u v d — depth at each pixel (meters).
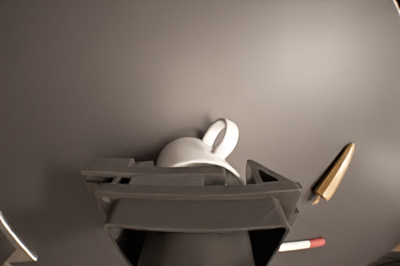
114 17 0.200
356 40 0.248
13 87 0.193
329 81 0.251
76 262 0.248
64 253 0.243
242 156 0.250
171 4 0.207
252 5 0.219
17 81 0.193
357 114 0.270
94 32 0.200
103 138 0.224
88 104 0.215
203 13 0.214
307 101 0.251
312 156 0.267
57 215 0.231
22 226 0.225
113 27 0.203
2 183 0.209
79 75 0.207
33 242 0.232
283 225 0.067
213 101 0.234
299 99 0.249
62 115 0.212
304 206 0.282
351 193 0.299
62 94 0.207
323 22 0.235
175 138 0.235
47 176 0.220
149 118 0.227
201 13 0.214
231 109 0.238
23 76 0.193
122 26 0.204
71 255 0.245
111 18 0.200
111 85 0.215
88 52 0.204
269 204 0.079
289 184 0.085
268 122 0.248
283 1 0.222
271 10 0.223
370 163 0.296
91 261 0.251
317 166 0.272
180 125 0.234
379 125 0.285
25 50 0.187
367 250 0.377
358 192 0.303
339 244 0.329
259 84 0.238
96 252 0.249
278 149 0.256
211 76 0.229
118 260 0.256
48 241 0.235
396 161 0.318
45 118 0.208
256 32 0.226
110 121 0.222
